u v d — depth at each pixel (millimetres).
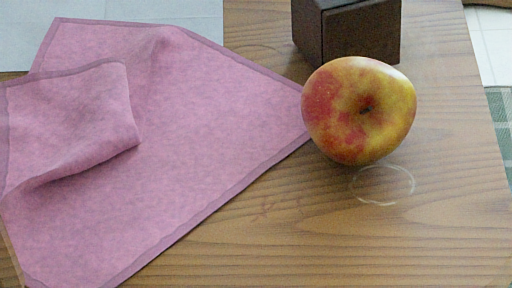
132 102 834
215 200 775
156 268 732
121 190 778
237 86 862
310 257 744
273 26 920
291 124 833
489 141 833
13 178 781
